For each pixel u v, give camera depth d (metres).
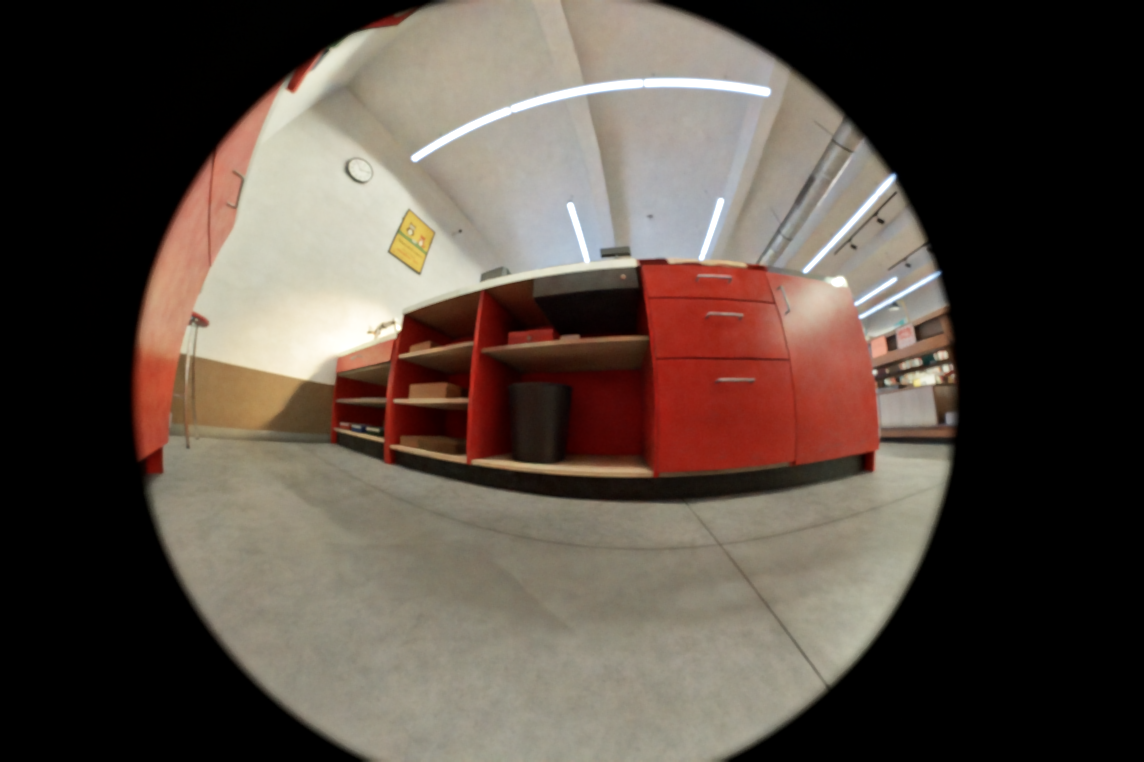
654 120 1.174
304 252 0.947
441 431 1.476
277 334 0.888
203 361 0.395
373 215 1.460
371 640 0.109
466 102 1.054
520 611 0.214
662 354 0.693
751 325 0.594
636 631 0.164
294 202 0.705
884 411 0.628
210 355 0.438
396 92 0.724
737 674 0.063
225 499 0.178
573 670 0.118
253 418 0.728
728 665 0.077
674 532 0.425
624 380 1.204
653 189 2.199
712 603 0.175
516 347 0.922
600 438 1.201
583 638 0.164
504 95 1.031
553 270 0.867
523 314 1.249
